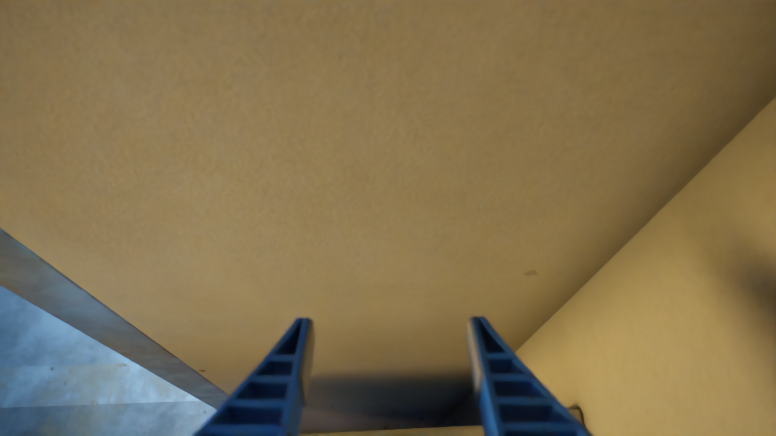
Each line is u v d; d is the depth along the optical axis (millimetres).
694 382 259
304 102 194
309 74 181
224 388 670
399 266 338
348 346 512
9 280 328
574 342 407
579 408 400
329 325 446
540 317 456
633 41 175
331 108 198
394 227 288
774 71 191
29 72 173
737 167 226
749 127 218
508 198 266
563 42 174
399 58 177
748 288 221
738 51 181
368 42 170
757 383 217
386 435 454
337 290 372
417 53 175
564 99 200
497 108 202
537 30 169
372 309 413
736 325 229
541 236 308
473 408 795
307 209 266
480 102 199
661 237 285
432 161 233
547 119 210
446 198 263
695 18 167
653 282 294
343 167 233
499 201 268
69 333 1371
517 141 222
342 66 179
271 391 143
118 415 1284
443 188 254
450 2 157
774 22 170
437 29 166
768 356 211
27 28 158
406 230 292
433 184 250
